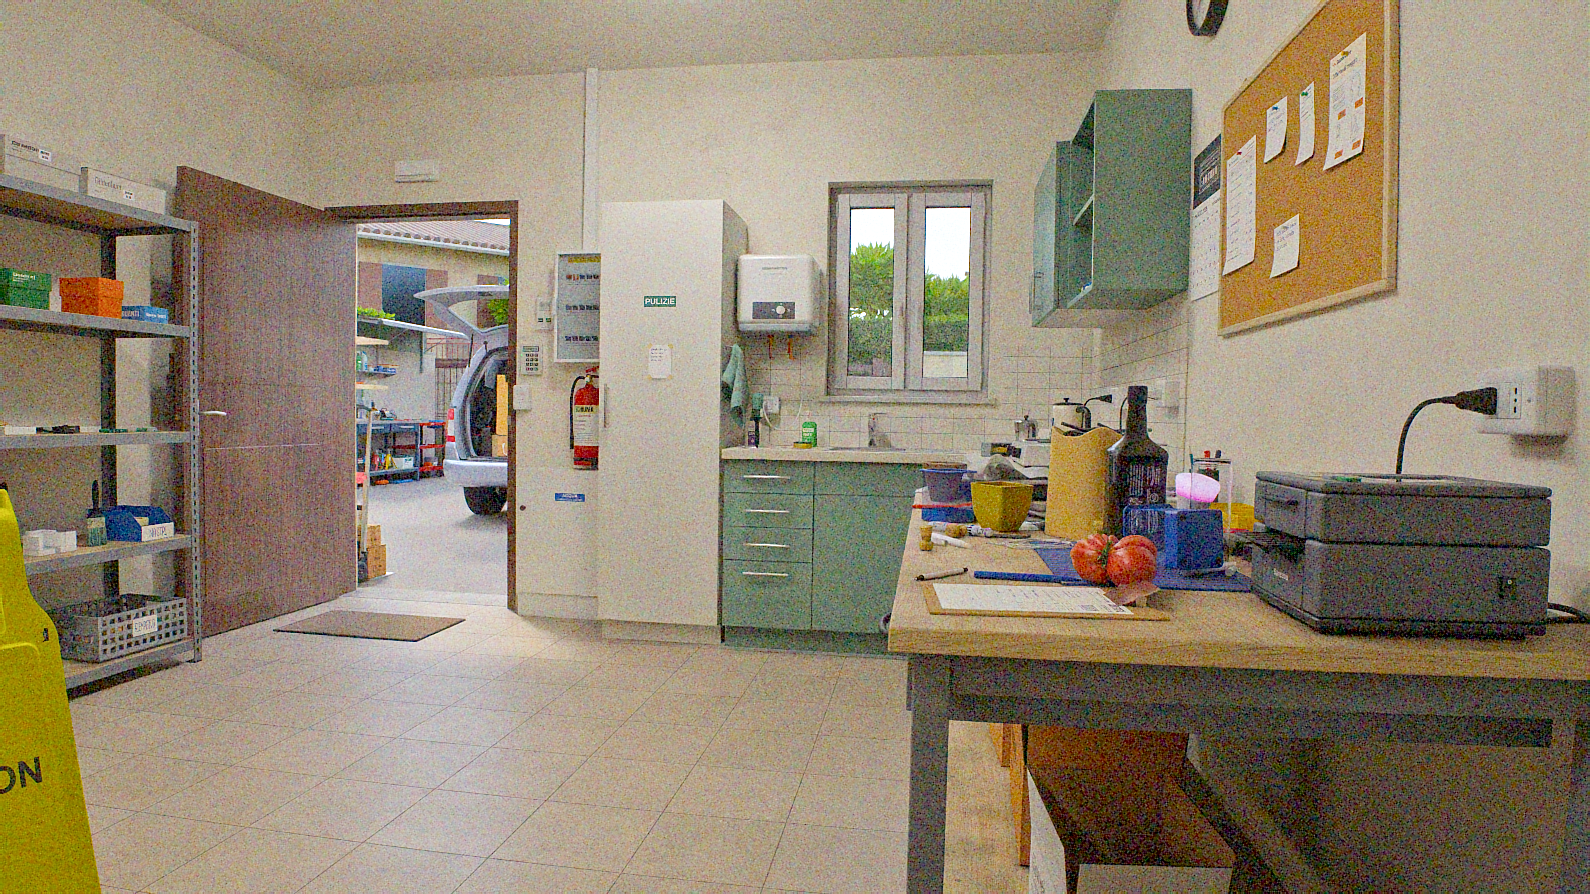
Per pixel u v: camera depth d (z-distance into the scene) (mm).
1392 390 1440
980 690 946
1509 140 1130
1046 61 4220
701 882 1998
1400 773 1372
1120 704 998
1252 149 2076
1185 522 1199
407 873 1994
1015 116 4252
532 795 2436
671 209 3994
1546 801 1026
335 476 4827
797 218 4429
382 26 4000
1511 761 1098
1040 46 4144
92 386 3556
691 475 4024
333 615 4445
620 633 4171
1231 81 2266
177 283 3790
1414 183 1373
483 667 3648
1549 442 1049
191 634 3871
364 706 3123
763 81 4429
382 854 2076
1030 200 4257
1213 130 2418
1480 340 1197
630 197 4554
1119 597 1048
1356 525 887
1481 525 869
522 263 4655
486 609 4714
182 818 2207
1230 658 873
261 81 4438
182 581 3840
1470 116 1218
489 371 9101
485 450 8370
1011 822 1883
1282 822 1831
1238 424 2192
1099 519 1586
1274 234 1936
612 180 4565
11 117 3160
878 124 4352
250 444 4206
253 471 4223
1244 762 2072
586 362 4532
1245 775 2062
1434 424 1311
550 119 4604
